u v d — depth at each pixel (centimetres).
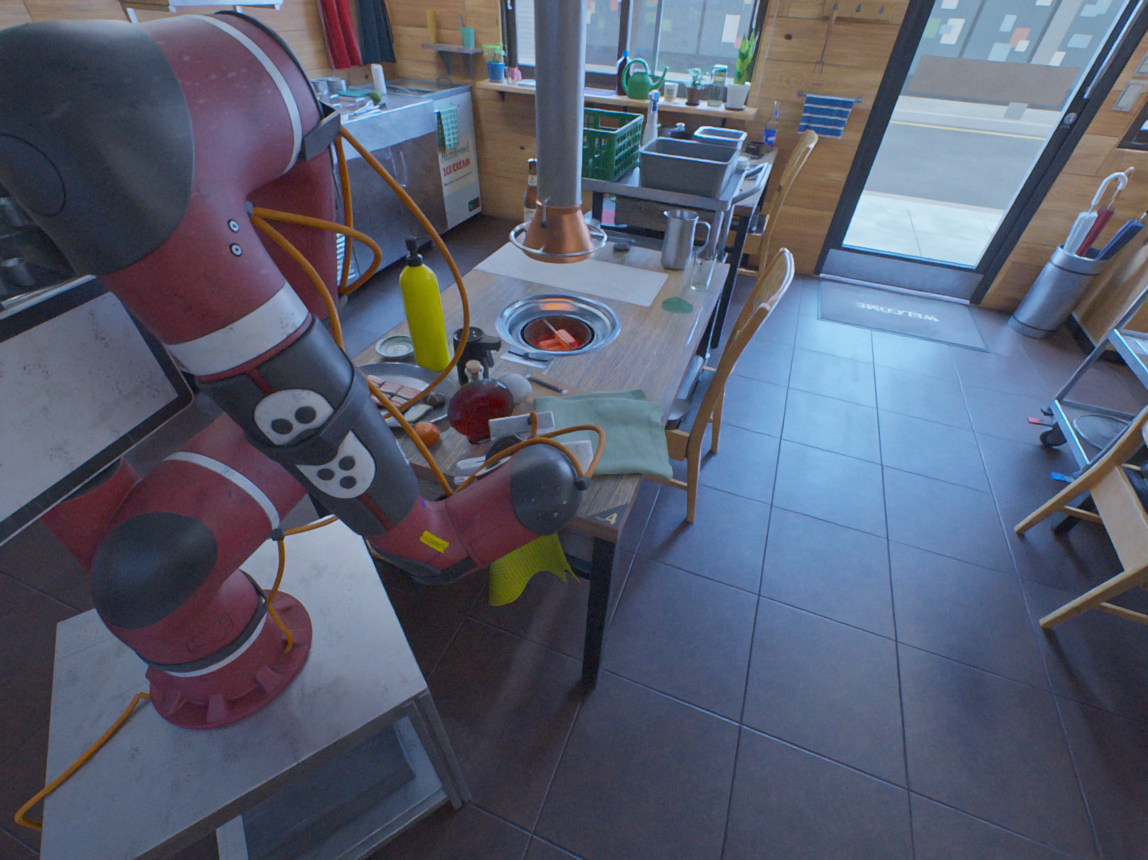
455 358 65.8
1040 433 226.9
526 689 135.9
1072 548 179.5
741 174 202.0
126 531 49.7
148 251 28.7
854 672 143.2
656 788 120.5
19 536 164.1
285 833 91.5
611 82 319.3
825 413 230.8
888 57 263.1
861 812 118.7
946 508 190.9
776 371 254.5
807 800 120.0
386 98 294.1
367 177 268.4
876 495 194.3
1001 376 260.2
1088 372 266.7
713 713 133.5
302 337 36.1
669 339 133.8
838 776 124.0
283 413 36.5
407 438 101.2
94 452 49.7
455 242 357.6
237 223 32.4
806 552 173.1
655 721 131.4
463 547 51.3
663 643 147.0
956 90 265.5
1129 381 262.0
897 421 228.8
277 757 67.3
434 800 105.4
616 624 150.7
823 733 131.0
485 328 133.9
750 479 197.7
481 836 112.3
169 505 50.6
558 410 106.4
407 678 75.5
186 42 31.2
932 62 262.3
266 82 35.2
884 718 134.4
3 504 43.5
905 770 125.6
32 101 24.7
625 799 118.6
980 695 140.0
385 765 100.0
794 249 335.6
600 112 202.2
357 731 70.8
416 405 108.8
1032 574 170.5
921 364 265.3
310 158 41.0
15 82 24.5
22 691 130.1
